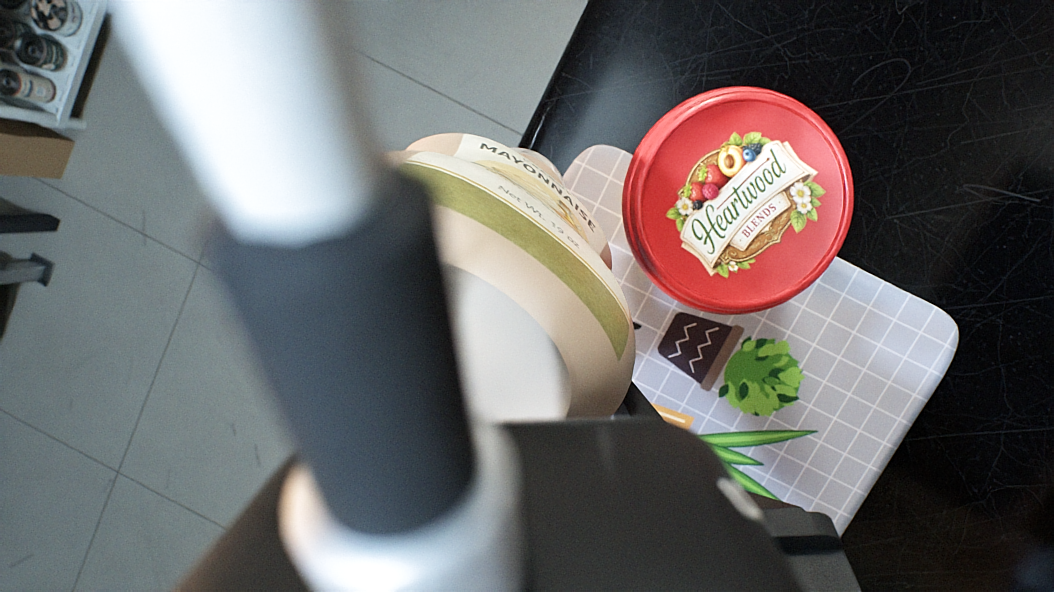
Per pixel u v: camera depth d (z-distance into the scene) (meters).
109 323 1.362
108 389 1.387
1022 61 0.362
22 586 1.489
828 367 0.395
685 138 0.274
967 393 0.394
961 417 0.397
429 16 1.208
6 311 1.378
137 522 1.435
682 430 0.053
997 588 0.413
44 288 1.361
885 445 0.400
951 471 0.403
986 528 0.407
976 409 0.395
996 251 0.379
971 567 0.412
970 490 0.404
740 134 0.272
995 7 0.358
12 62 1.215
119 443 1.406
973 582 0.413
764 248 0.278
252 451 1.383
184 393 1.374
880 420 0.398
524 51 1.205
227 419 1.376
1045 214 0.374
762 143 0.272
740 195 0.276
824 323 0.391
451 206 0.126
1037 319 0.384
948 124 0.370
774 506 0.116
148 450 1.403
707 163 0.275
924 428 0.400
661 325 0.400
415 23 1.213
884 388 0.395
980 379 0.392
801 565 0.111
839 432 0.401
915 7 0.361
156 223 1.317
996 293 0.383
